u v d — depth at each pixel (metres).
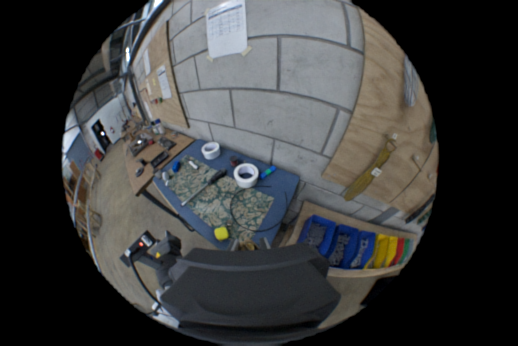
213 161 0.661
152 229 1.039
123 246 0.634
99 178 1.541
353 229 0.385
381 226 0.364
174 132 0.954
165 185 0.538
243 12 0.161
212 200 0.480
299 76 0.288
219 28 0.240
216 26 0.233
